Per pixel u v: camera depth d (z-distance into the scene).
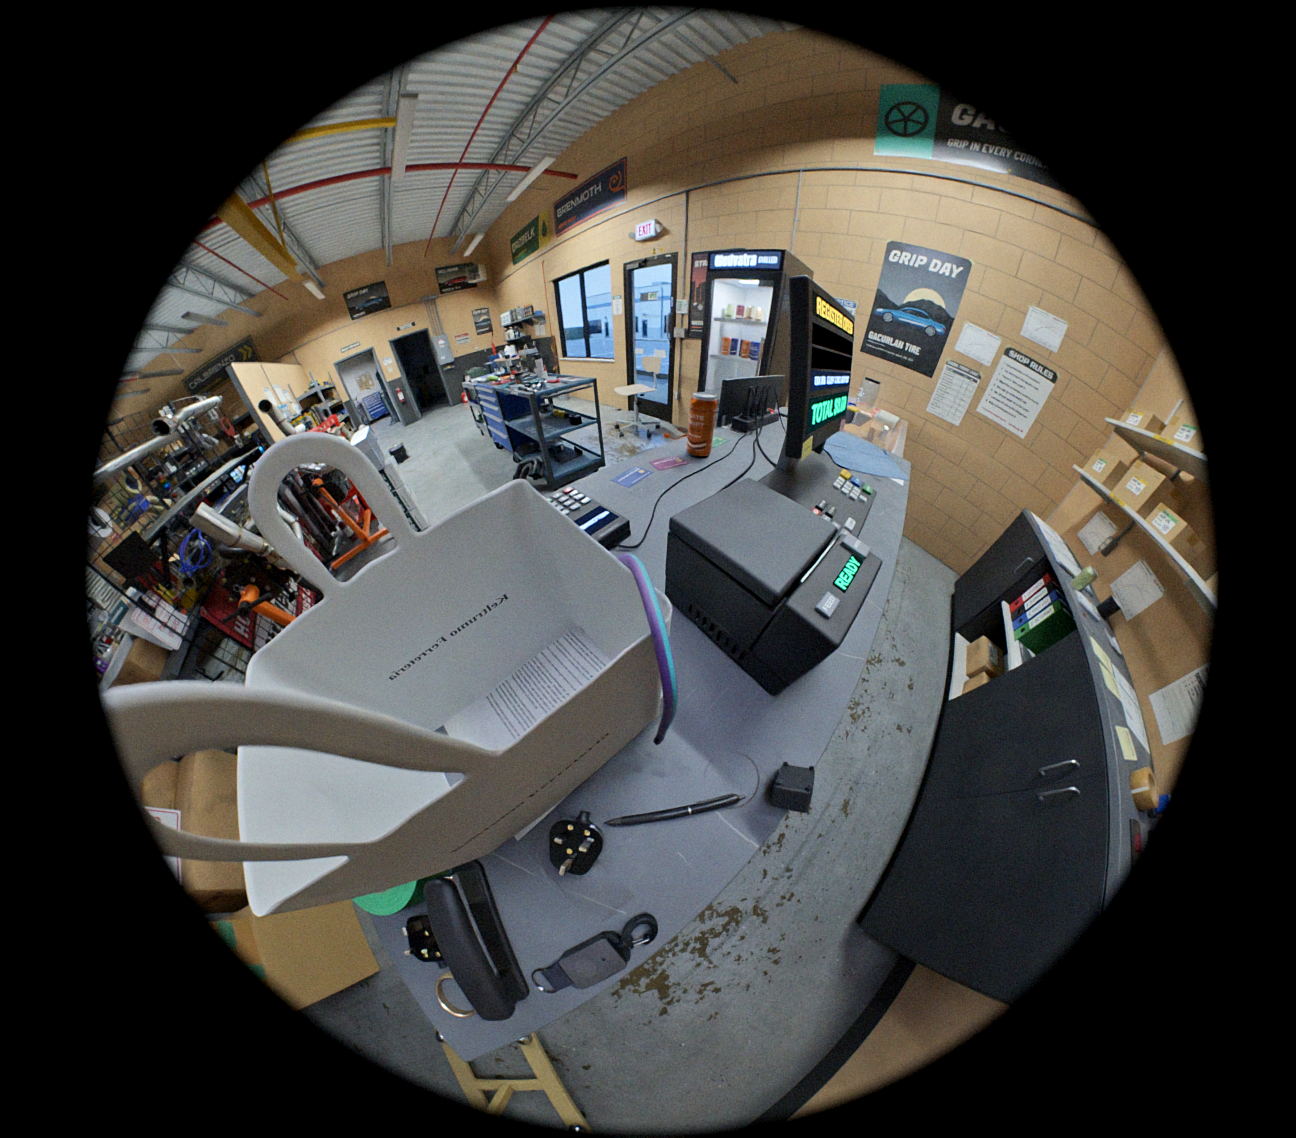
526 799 0.125
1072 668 0.299
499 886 0.141
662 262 1.943
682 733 0.254
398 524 0.127
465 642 0.216
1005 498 1.093
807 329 0.243
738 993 0.312
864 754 0.907
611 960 0.098
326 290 1.734
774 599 0.204
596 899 0.144
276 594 0.626
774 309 1.202
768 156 0.685
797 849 0.690
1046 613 0.541
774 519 0.263
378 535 1.813
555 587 0.271
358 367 5.086
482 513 0.169
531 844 0.174
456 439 3.477
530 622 0.269
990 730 0.544
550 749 0.100
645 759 0.236
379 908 0.074
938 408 1.229
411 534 0.136
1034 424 0.712
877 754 0.895
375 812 0.098
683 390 2.923
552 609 0.285
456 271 3.315
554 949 0.106
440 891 0.100
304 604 1.119
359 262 1.839
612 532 0.409
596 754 0.176
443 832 0.072
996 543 1.066
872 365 1.429
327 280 1.621
